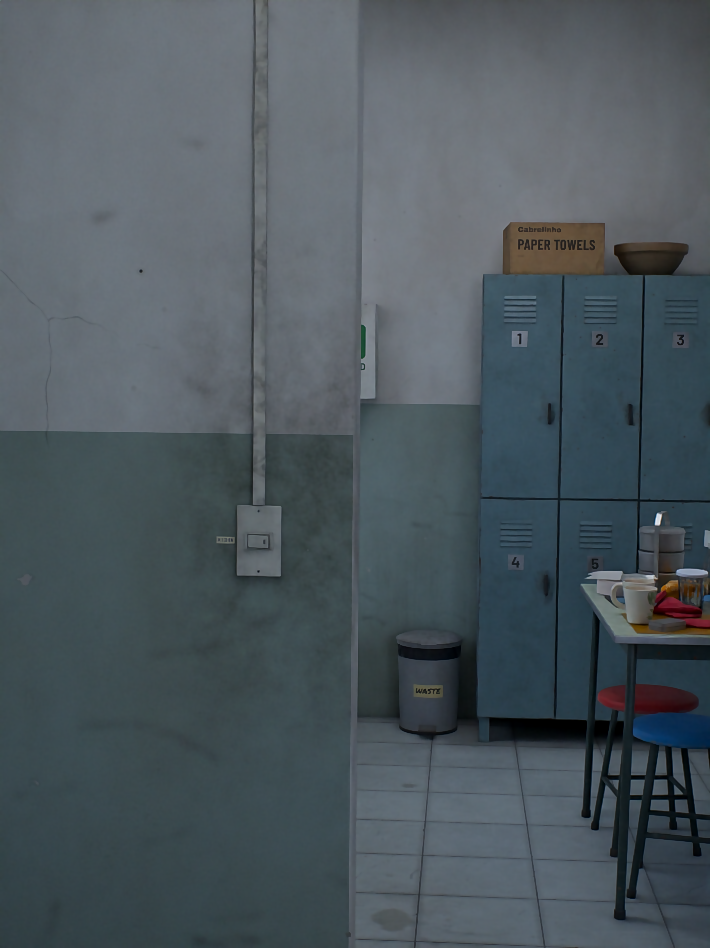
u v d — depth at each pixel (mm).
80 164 2348
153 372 2361
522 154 5652
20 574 2400
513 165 5657
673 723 3844
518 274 5309
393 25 5658
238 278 2340
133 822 2412
